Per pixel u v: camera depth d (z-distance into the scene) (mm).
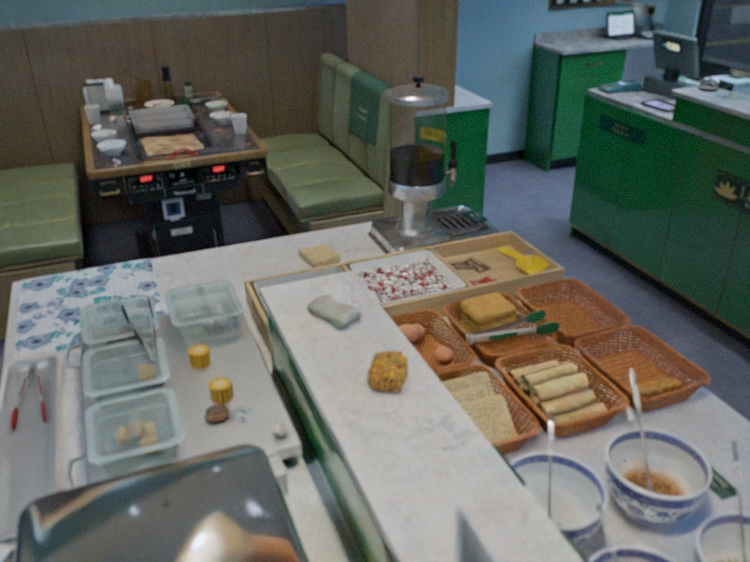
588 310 1837
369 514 1065
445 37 3471
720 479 1313
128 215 4480
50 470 1342
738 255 3036
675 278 3415
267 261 2131
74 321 1839
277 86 4465
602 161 3761
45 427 1465
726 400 2822
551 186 4911
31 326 1820
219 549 926
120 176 3119
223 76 4317
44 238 3222
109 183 3107
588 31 5118
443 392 1233
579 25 5088
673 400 1493
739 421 1460
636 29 5123
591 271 3800
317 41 4432
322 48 4463
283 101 4521
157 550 926
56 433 1432
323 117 4489
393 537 956
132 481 1037
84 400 1451
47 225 3367
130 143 3415
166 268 2099
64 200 3645
